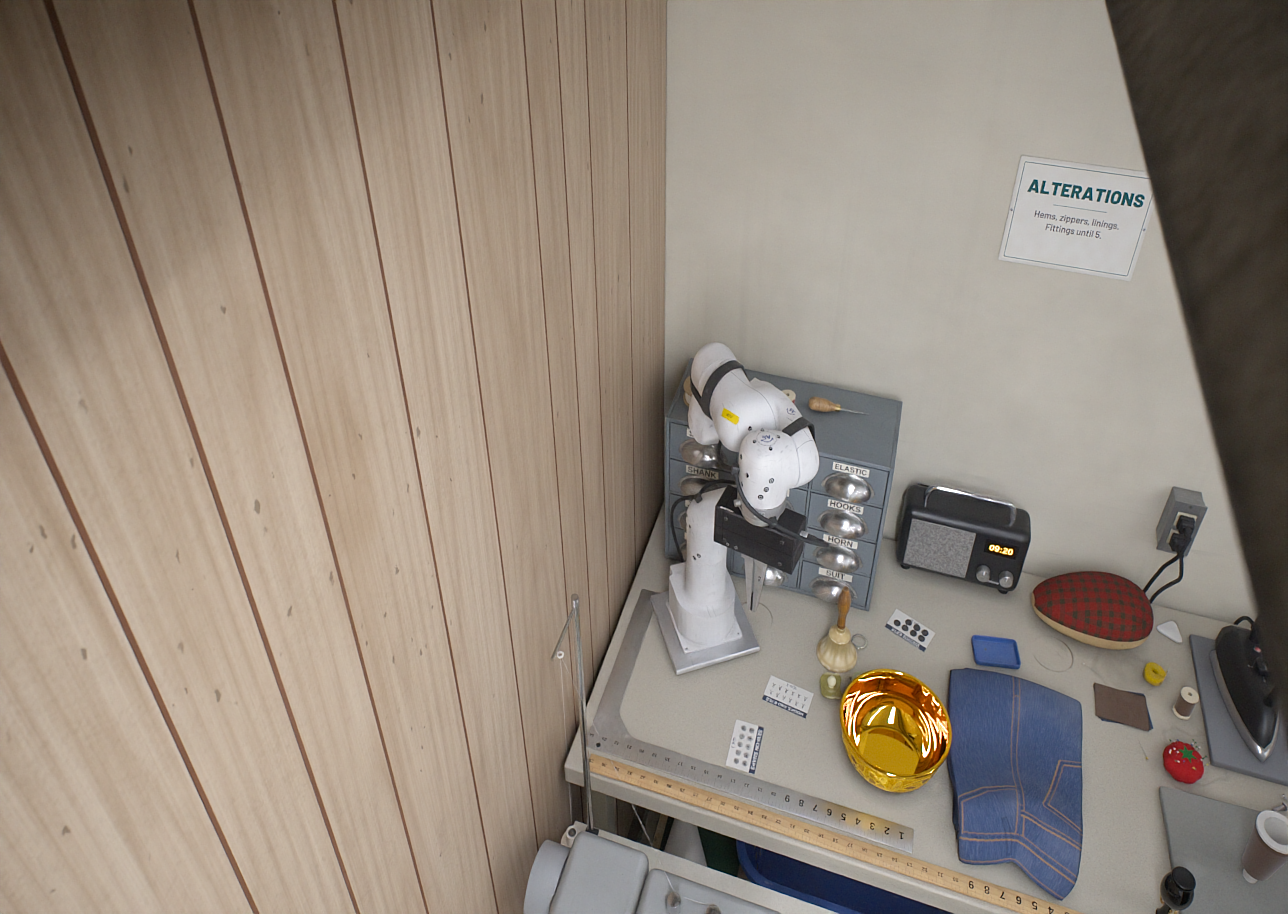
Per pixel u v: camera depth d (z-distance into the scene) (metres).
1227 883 1.474
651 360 1.897
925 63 1.523
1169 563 1.751
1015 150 1.548
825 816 1.574
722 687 1.765
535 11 1.091
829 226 1.726
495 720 1.330
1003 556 1.856
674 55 1.653
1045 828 1.490
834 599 1.870
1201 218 0.301
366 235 0.820
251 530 0.728
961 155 1.581
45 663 0.557
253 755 0.776
